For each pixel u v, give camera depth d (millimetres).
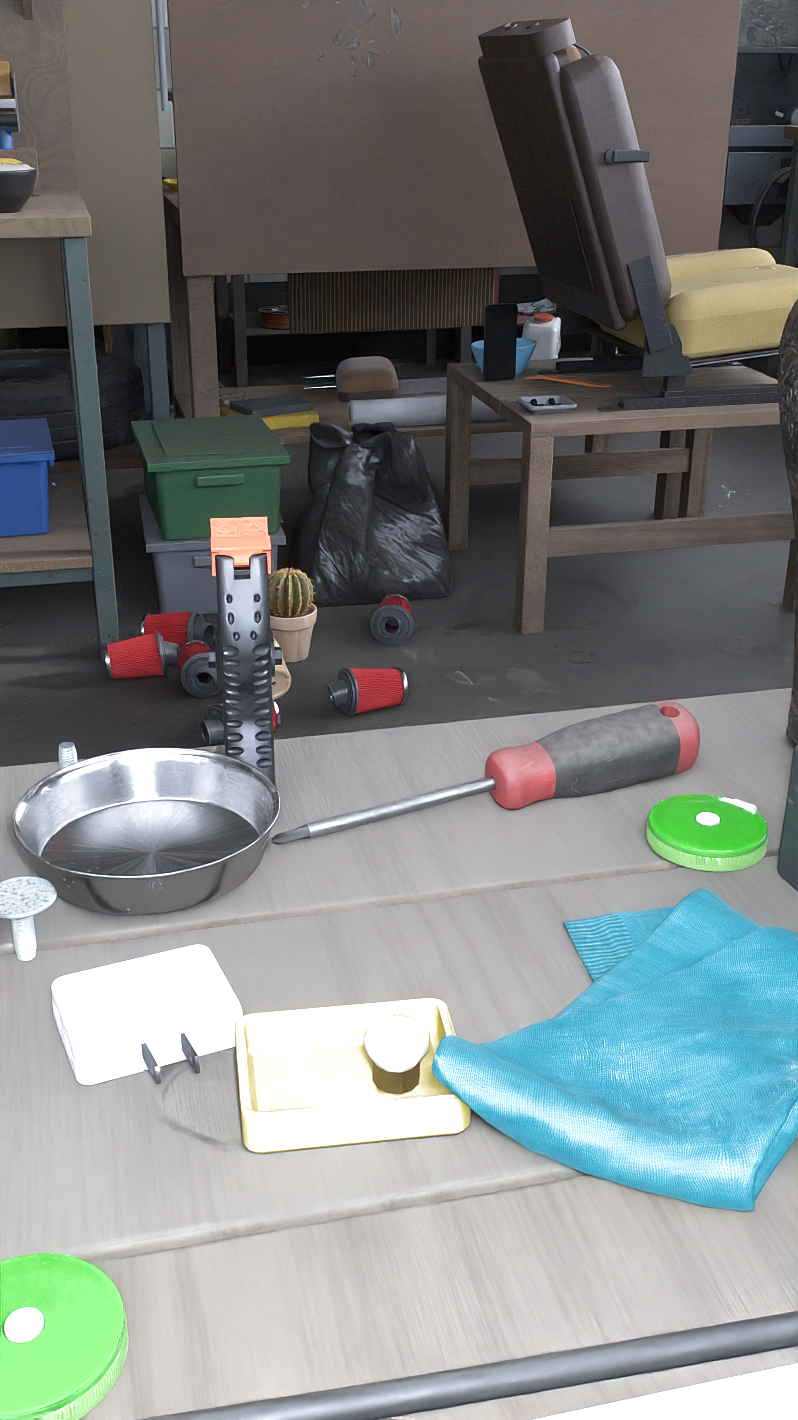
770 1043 447
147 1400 343
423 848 583
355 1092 441
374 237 3178
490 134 3144
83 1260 368
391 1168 415
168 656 2707
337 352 5592
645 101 3195
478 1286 375
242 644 578
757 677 2747
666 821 583
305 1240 389
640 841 589
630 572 3309
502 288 5643
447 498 3410
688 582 3247
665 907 540
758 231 5797
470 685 2705
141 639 2697
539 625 2946
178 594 3003
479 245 3241
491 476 3404
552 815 609
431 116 3099
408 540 3086
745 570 3326
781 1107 405
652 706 637
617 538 2927
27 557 2703
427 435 3430
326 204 3123
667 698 2654
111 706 2610
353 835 593
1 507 2783
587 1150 403
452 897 550
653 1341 350
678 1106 428
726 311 2778
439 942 521
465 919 535
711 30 3164
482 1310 368
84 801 590
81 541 2794
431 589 3111
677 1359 348
